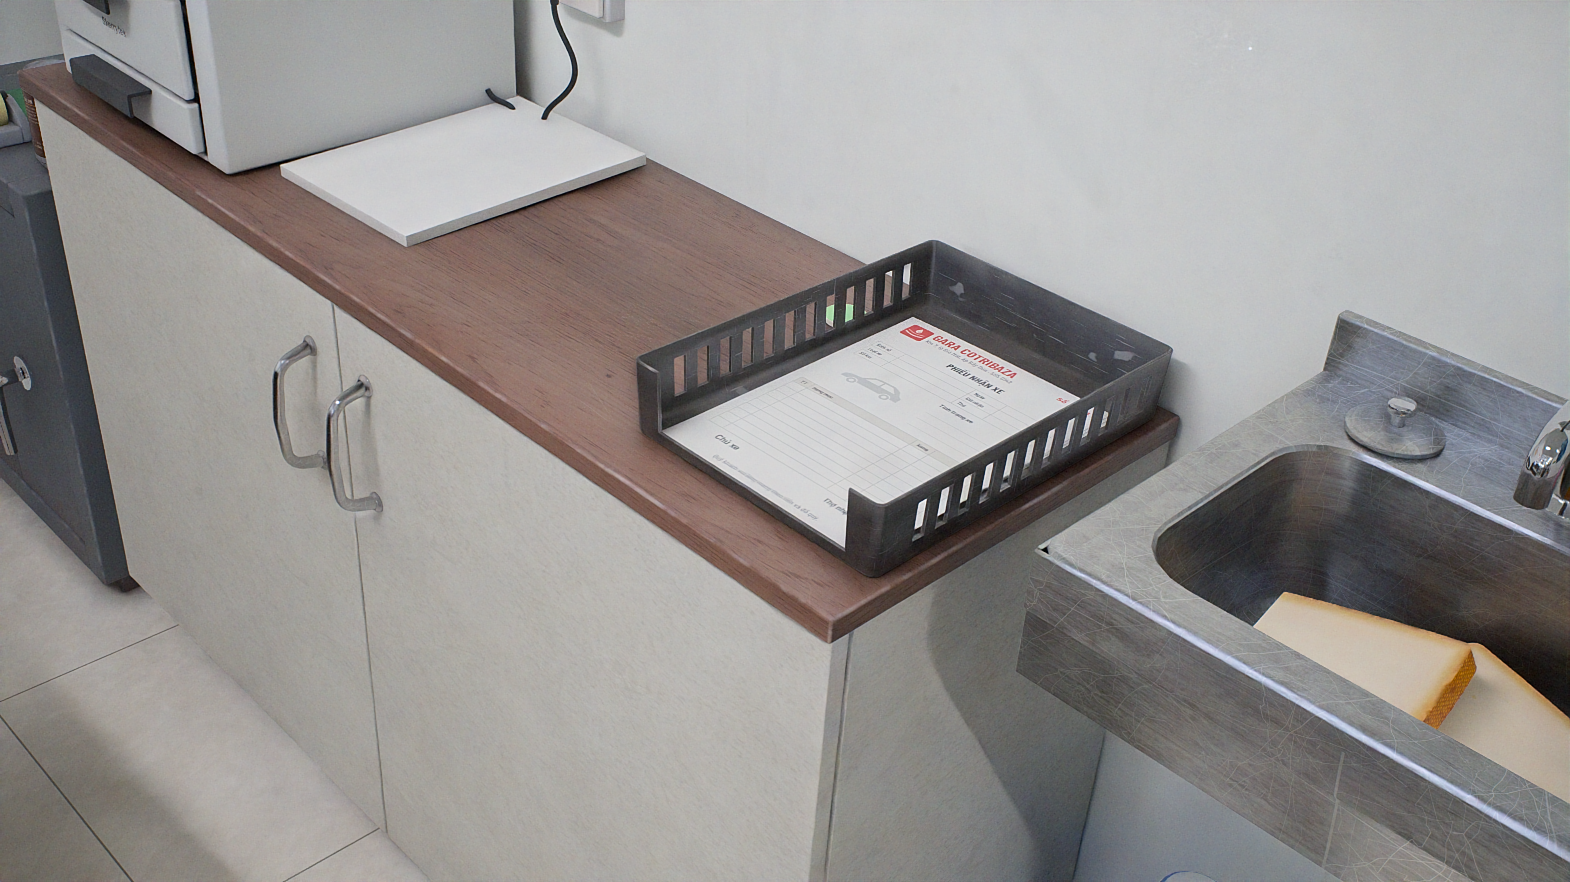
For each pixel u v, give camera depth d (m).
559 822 1.458
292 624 1.776
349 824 1.898
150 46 1.558
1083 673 0.974
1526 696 0.982
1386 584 1.092
